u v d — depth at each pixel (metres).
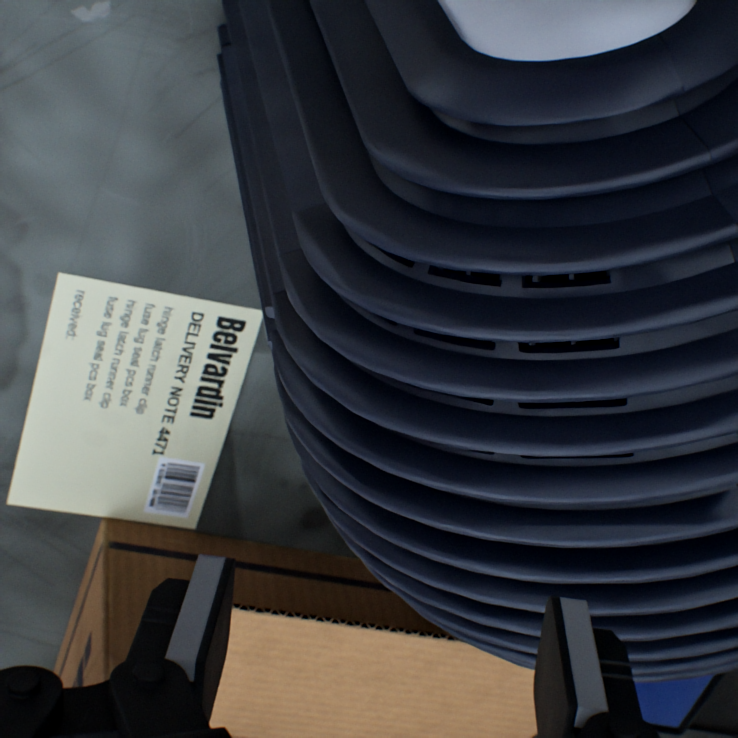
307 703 0.637
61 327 0.678
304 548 0.789
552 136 0.342
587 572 0.342
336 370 0.371
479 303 0.337
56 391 0.698
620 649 0.243
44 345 0.682
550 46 0.352
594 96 0.330
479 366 0.337
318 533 0.784
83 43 0.601
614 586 0.353
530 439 0.330
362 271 0.361
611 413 0.331
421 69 0.364
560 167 0.332
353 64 0.409
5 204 0.638
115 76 0.612
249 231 0.497
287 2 0.500
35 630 0.789
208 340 0.697
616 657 0.240
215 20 0.606
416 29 0.380
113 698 0.207
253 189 0.469
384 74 0.399
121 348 0.691
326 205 0.395
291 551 0.783
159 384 0.706
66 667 0.764
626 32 0.349
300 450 0.408
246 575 0.751
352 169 0.382
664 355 0.324
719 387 0.328
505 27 0.368
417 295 0.346
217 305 0.687
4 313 0.670
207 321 0.691
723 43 0.338
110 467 0.731
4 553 0.754
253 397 0.723
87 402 0.705
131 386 0.704
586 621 0.242
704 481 0.324
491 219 0.341
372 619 0.757
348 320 0.366
